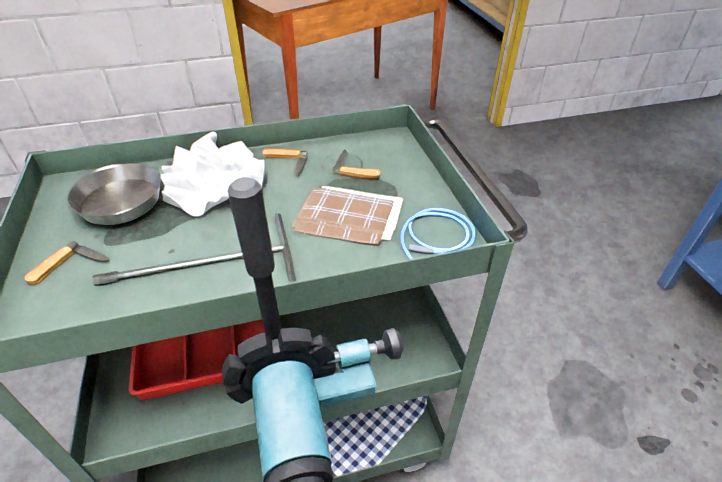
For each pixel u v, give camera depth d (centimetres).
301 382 45.8
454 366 99.3
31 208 82.9
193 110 213.5
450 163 85.3
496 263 72.1
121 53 190.6
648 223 205.3
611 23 240.6
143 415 91.2
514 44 233.6
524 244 195.4
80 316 66.0
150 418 90.8
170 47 193.8
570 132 260.9
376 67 304.0
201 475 115.8
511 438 136.2
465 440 135.8
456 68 322.0
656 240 197.4
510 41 235.1
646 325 165.6
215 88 209.6
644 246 194.7
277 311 48.7
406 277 69.3
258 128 95.4
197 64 201.0
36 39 179.7
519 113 262.6
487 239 76.5
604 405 143.7
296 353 47.2
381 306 110.9
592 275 182.8
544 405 143.7
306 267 73.0
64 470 78.2
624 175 231.3
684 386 148.4
